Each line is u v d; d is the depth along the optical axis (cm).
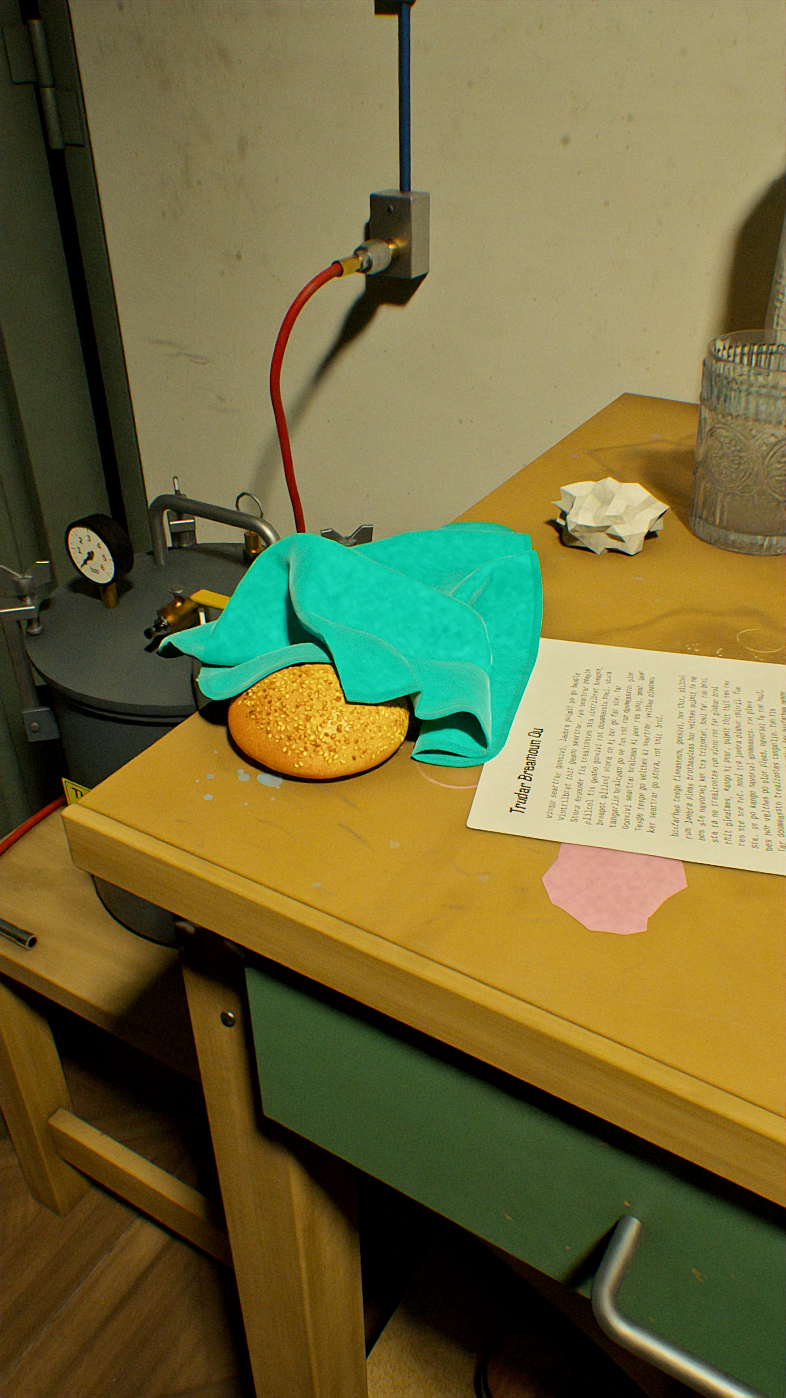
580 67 74.9
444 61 79.5
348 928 36.0
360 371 96.5
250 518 79.0
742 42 69.2
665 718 46.1
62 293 107.3
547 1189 38.2
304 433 103.3
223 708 47.3
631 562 59.0
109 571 77.7
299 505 90.2
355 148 86.4
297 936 37.0
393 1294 110.7
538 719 46.2
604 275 80.9
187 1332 107.9
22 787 120.2
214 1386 103.8
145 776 43.2
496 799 41.6
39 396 107.7
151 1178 104.4
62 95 98.5
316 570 46.3
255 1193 55.9
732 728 45.5
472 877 38.1
